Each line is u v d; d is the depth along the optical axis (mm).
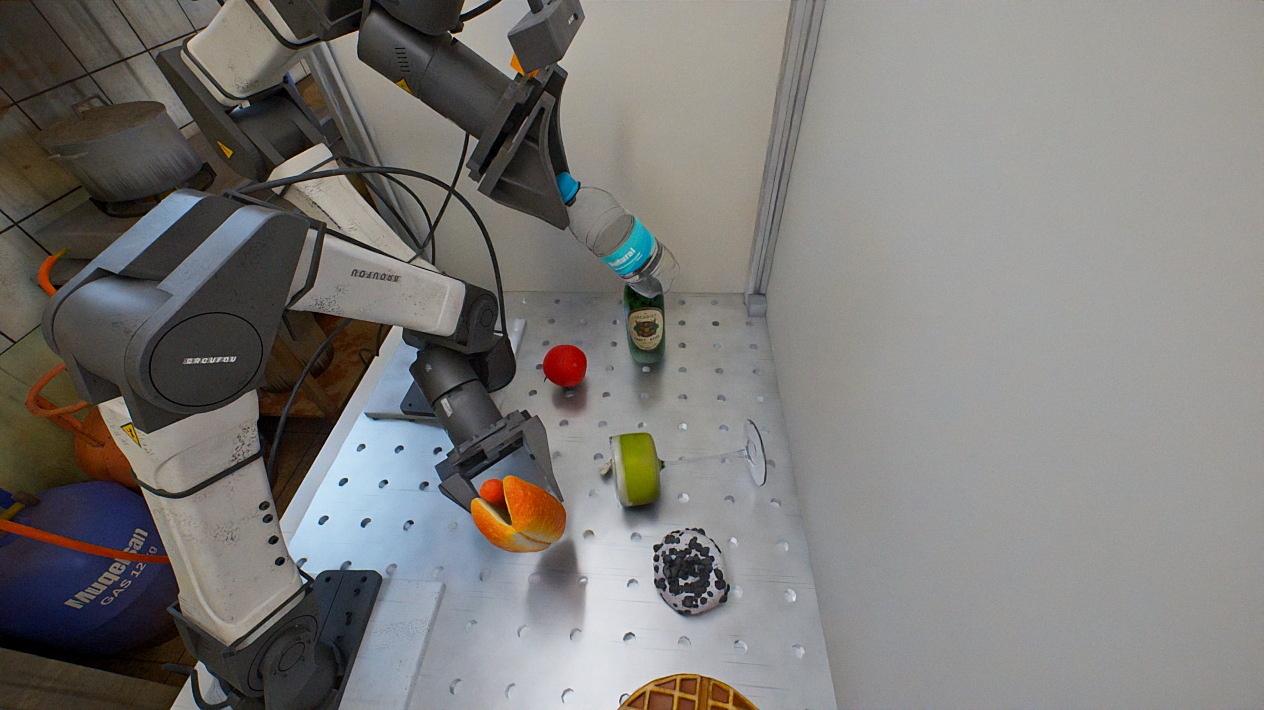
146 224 286
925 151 295
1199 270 141
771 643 469
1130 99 163
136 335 238
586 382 709
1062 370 189
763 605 492
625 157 665
